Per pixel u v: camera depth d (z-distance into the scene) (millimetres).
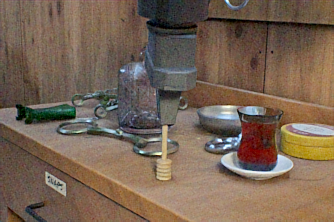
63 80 1754
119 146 870
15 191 1030
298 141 818
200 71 1203
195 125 1025
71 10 1641
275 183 710
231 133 943
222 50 1137
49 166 885
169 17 609
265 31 1034
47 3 1765
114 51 1479
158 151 846
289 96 1010
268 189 687
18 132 953
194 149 862
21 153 977
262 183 709
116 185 703
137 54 1393
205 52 1181
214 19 1143
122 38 1438
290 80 1002
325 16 900
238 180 719
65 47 1709
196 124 1034
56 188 874
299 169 771
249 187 693
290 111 977
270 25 1022
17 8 1966
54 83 1809
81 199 809
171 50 625
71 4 1636
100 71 1556
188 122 1049
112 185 711
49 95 1855
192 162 793
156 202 636
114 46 1475
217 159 811
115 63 1484
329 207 632
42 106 1170
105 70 1532
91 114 1101
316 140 806
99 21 1520
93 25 1549
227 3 1016
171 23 624
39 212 948
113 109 1074
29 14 1889
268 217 599
